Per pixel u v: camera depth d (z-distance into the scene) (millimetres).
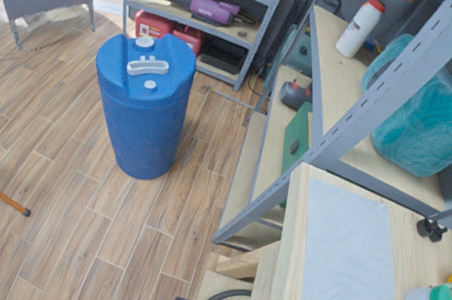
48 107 1229
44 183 1005
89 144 1194
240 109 1659
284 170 800
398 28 856
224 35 1411
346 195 335
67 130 1195
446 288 219
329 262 268
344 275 263
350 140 356
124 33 1571
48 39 1530
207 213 1188
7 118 1102
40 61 1393
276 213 736
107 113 794
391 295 261
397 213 350
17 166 994
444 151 373
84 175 1098
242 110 1660
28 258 804
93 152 1178
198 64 1665
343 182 349
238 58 1845
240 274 731
